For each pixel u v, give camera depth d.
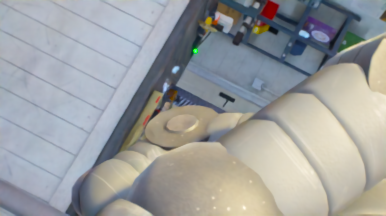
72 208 2.681
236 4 3.185
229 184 0.097
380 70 0.108
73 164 2.756
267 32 7.247
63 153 2.781
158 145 0.142
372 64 0.107
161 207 0.097
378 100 0.107
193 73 7.041
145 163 0.139
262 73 7.109
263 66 7.132
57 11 2.954
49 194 2.729
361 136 0.105
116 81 2.888
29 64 2.874
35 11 2.945
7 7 2.937
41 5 2.955
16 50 2.886
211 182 0.097
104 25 2.956
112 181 0.136
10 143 2.773
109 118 2.824
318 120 0.104
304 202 0.101
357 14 6.593
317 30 6.665
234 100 6.993
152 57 2.917
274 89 7.071
